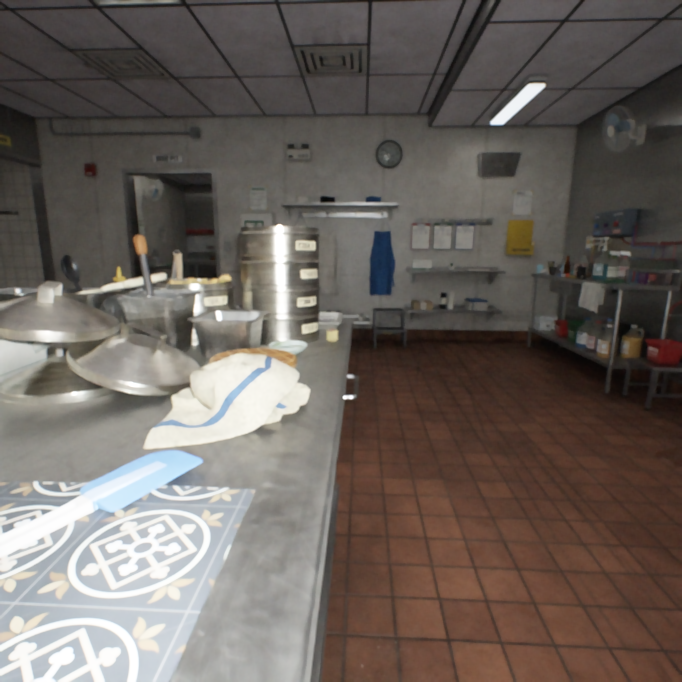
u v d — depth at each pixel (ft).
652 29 9.432
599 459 8.098
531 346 17.647
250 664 0.890
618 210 13.198
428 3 9.302
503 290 18.043
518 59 10.935
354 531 5.990
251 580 1.116
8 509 1.398
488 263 17.850
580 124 16.431
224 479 1.605
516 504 6.647
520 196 17.236
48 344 3.048
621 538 5.873
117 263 18.662
